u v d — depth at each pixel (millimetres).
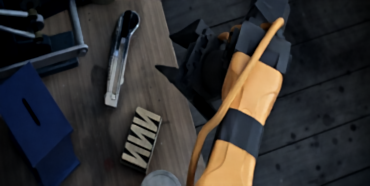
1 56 961
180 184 926
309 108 1892
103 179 966
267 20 712
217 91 777
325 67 1950
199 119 1838
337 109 1901
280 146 1836
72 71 1026
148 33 1068
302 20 2002
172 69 811
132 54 1050
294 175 1809
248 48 640
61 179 950
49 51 1004
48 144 819
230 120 567
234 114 571
